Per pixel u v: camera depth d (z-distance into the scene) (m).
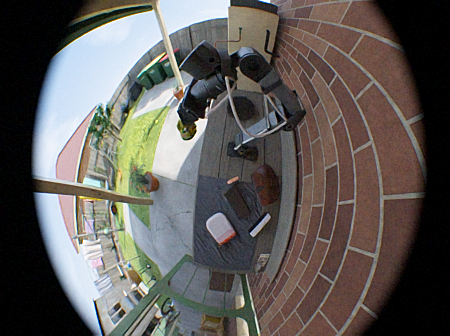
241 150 0.497
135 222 1.133
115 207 1.002
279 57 0.528
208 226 0.513
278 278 0.262
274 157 0.623
